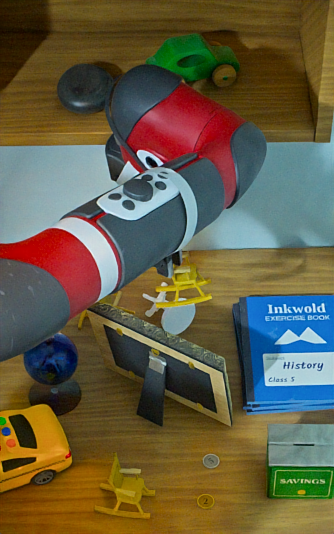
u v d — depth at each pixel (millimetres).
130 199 1392
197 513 1949
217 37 1924
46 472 1945
